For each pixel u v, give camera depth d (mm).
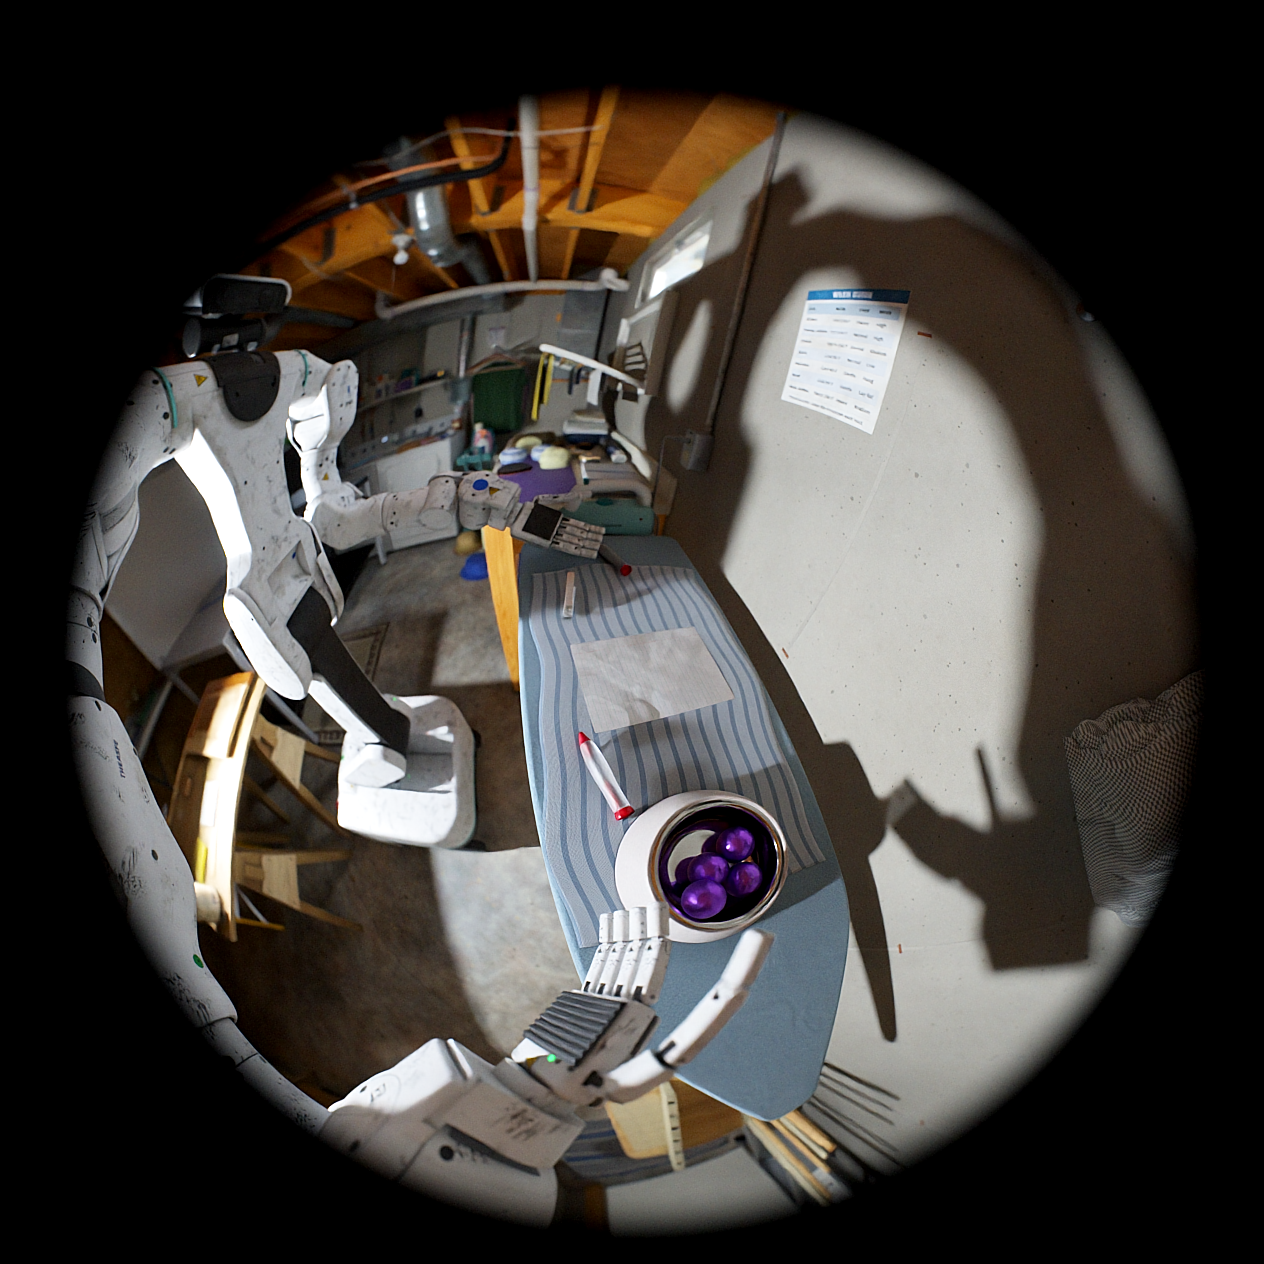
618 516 699
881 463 242
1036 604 85
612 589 572
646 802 344
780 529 482
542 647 463
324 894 480
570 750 371
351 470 1279
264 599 170
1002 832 98
